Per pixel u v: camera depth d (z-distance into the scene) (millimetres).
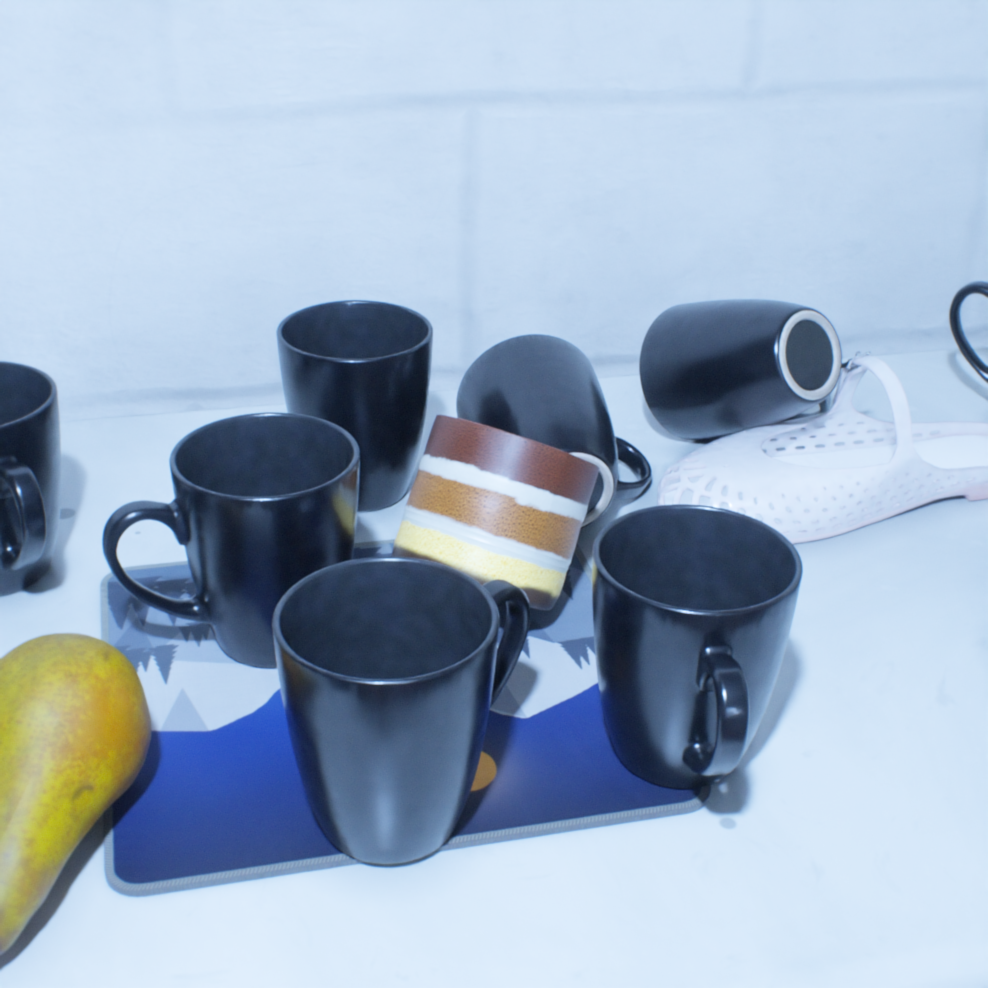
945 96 1084
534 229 1057
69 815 550
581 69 1008
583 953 550
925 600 768
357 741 534
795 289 1133
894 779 642
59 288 994
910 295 1161
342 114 983
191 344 1036
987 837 611
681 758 609
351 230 1024
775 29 1028
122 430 913
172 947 547
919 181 1114
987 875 591
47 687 566
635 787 628
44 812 541
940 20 1054
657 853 597
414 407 803
